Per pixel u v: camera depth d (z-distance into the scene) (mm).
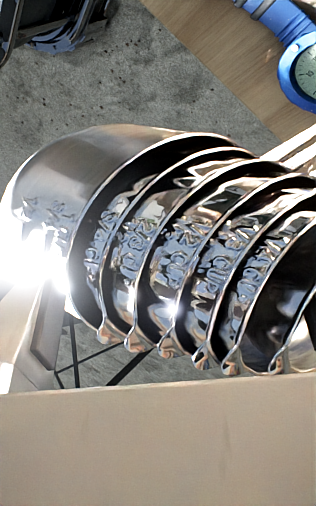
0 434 75
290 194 124
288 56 314
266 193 126
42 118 1606
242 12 334
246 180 129
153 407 74
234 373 124
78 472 69
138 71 1294
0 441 74
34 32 1061
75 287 147
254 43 344
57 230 139
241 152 151
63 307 139
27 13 1024
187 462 67
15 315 123
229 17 340
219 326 122
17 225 153
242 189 126
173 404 74
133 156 136
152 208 129
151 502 64
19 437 74
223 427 70
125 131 155
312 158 178
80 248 139
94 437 72
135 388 77
